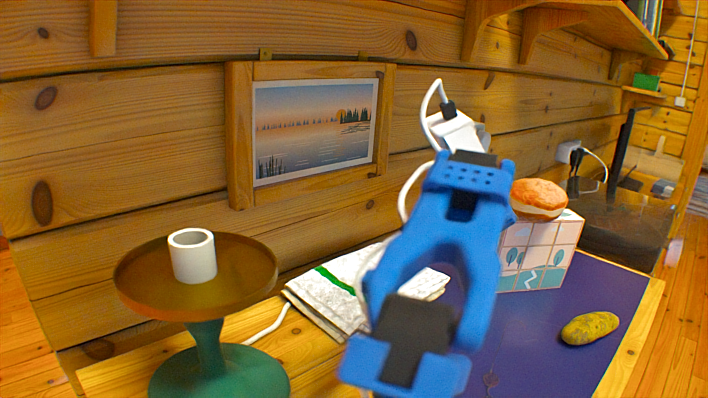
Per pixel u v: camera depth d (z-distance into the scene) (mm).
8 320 1341
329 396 397
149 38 352
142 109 375
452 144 340
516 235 550
